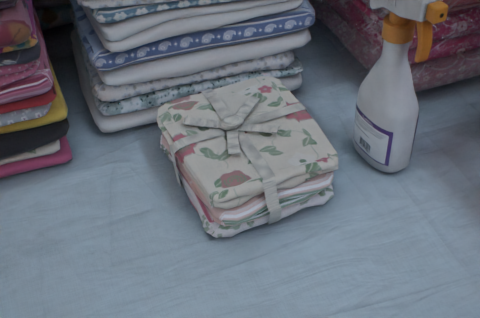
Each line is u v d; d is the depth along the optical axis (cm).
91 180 81.7
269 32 83.9
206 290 69.6
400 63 72.3
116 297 69.4
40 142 79.5
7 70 72.3
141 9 76.8
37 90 75.1
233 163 73.1
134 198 79.3
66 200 79.5
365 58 93.6
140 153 84.7
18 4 70.4
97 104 85.4
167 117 79.0
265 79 83.7
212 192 70.1
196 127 77.5
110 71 81.6
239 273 71.1
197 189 74.5
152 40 78.9
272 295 69.0
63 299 69.4
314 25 104.9
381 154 78.7
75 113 91.2
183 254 73.1
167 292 69.7
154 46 80.5
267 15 83.8
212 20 79.9
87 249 74.0
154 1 76.4
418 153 83.5
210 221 73.4
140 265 72.3
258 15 82.2
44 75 75.1
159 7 77.4
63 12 103.8
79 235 75.5
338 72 96.1
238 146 73.8
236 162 73.2
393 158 78.6
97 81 82.9
